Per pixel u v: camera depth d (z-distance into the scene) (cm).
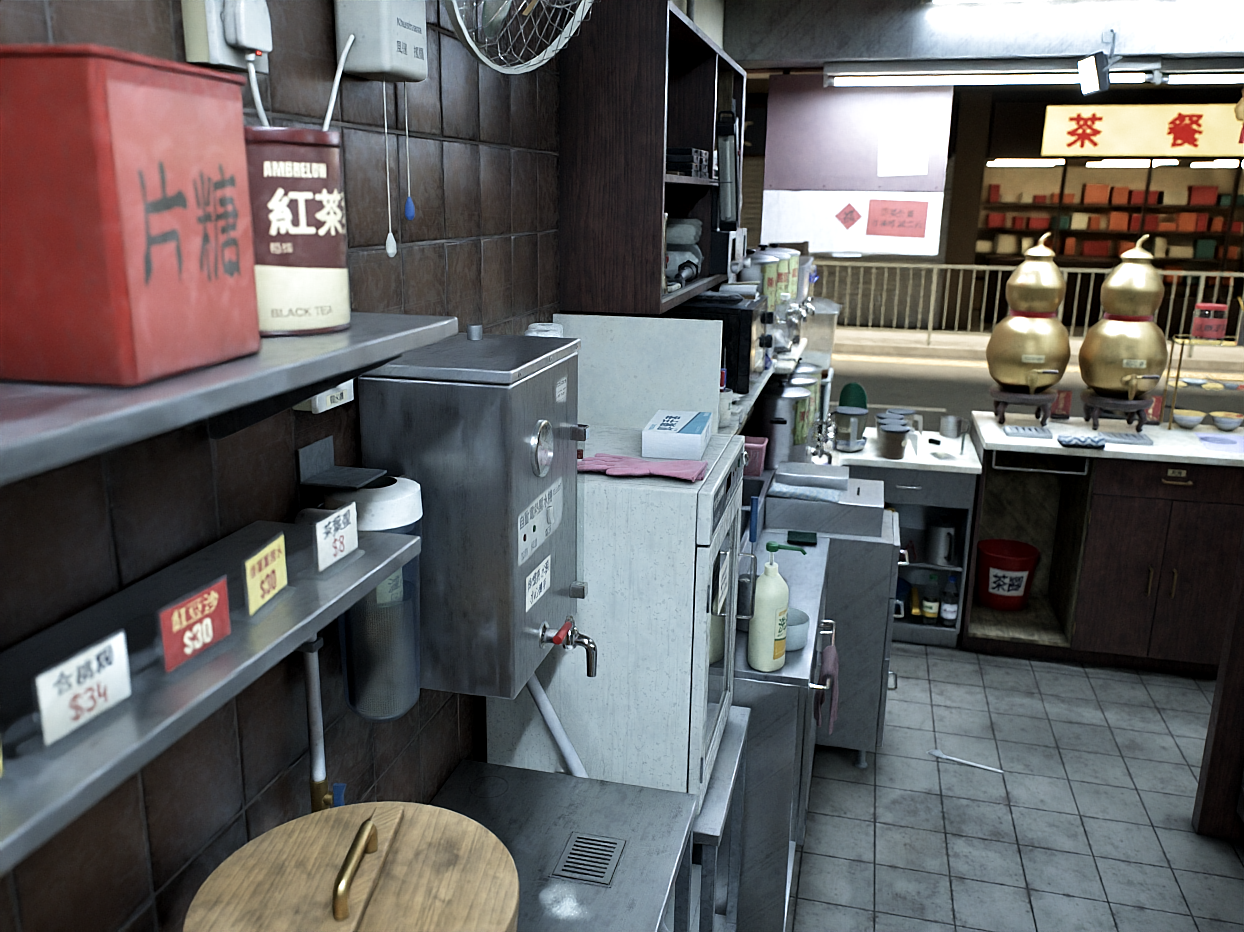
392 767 156.1
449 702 176.7
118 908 98.1
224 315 72.7
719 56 271.7
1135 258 393.1
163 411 61.0
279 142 83.6
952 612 414.0
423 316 103.2
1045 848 291.7
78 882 92.6
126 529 95.1
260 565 89.0
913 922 260.9
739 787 227.0
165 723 71.4
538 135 199.8
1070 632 402.6
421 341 95.4
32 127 60.2
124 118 61.2
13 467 50.6
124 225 61.8
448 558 135.8
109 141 60.1
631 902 147.5
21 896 86.3
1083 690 386.0
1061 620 419.0
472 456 131.2
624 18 204.3
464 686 140.1
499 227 182.8
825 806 309.7
